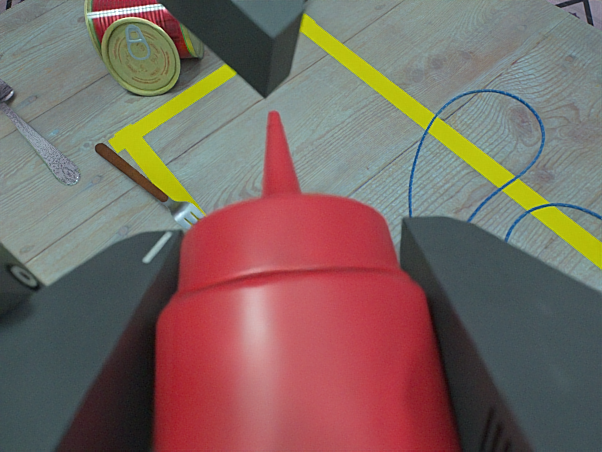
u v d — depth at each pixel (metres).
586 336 0.057
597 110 0.461
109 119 0.501
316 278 0.058
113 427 0.060
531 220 0.411
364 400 0.052
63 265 0.423
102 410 0.057
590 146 0.442
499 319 0.061
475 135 0.457
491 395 0.052
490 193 0.426
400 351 0.058
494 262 0.076
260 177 0.452
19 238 0.440
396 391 0.055
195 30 0.102
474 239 0.084
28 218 0.449
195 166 0.464
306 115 0.484
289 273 0.059
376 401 0.053
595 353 0.054
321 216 0.067
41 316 0.070
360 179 0.443
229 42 0.095
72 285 0.078
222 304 0.058
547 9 0.531
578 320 0.060
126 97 0.514
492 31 0.521
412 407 0.055
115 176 0.465
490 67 0.497
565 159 0.437
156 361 0.068
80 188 0.462
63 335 0.065
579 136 0.448
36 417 0.050
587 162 0.434
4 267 0.078
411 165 0.446
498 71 0.493
